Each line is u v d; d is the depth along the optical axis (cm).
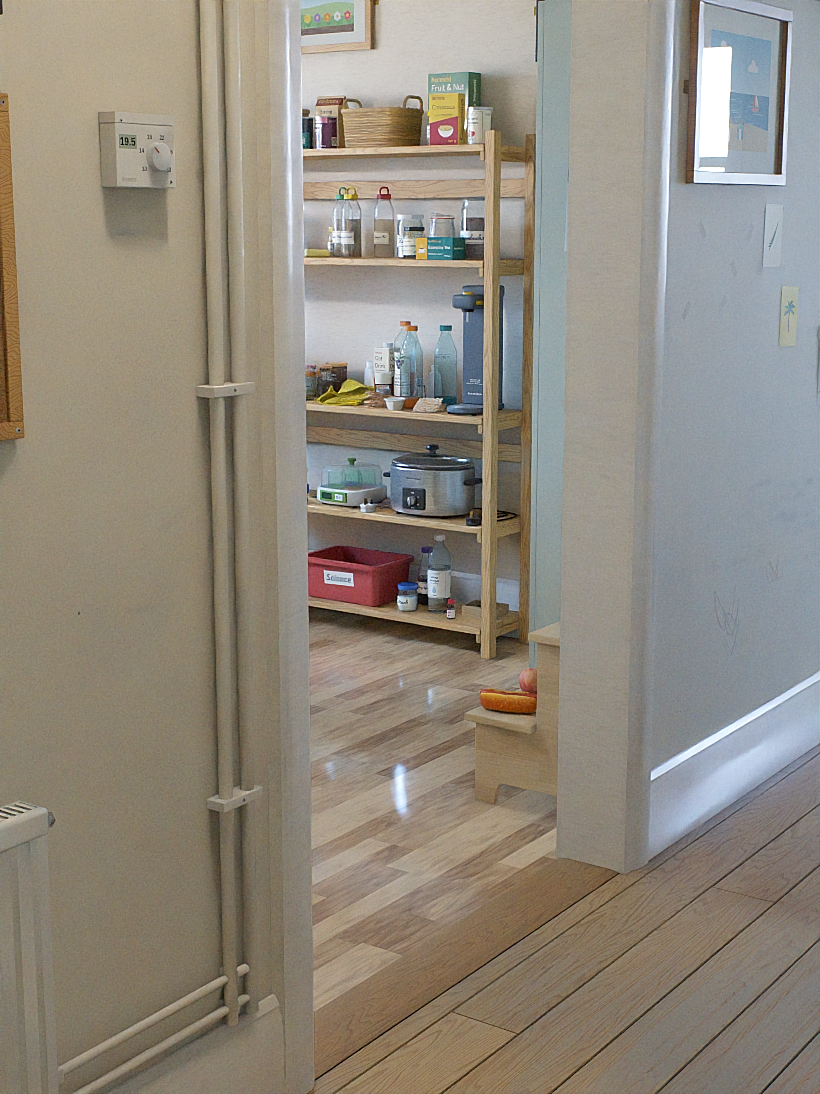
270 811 256.3
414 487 545.2
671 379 355.4
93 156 211.0
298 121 241.1
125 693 227.0
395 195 561.8
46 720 215.4
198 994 243.3
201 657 239.2
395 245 570.0
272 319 240.1
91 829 224.6
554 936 329.7
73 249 210.0
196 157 226.6
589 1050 284.6
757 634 411.3
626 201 334.5
